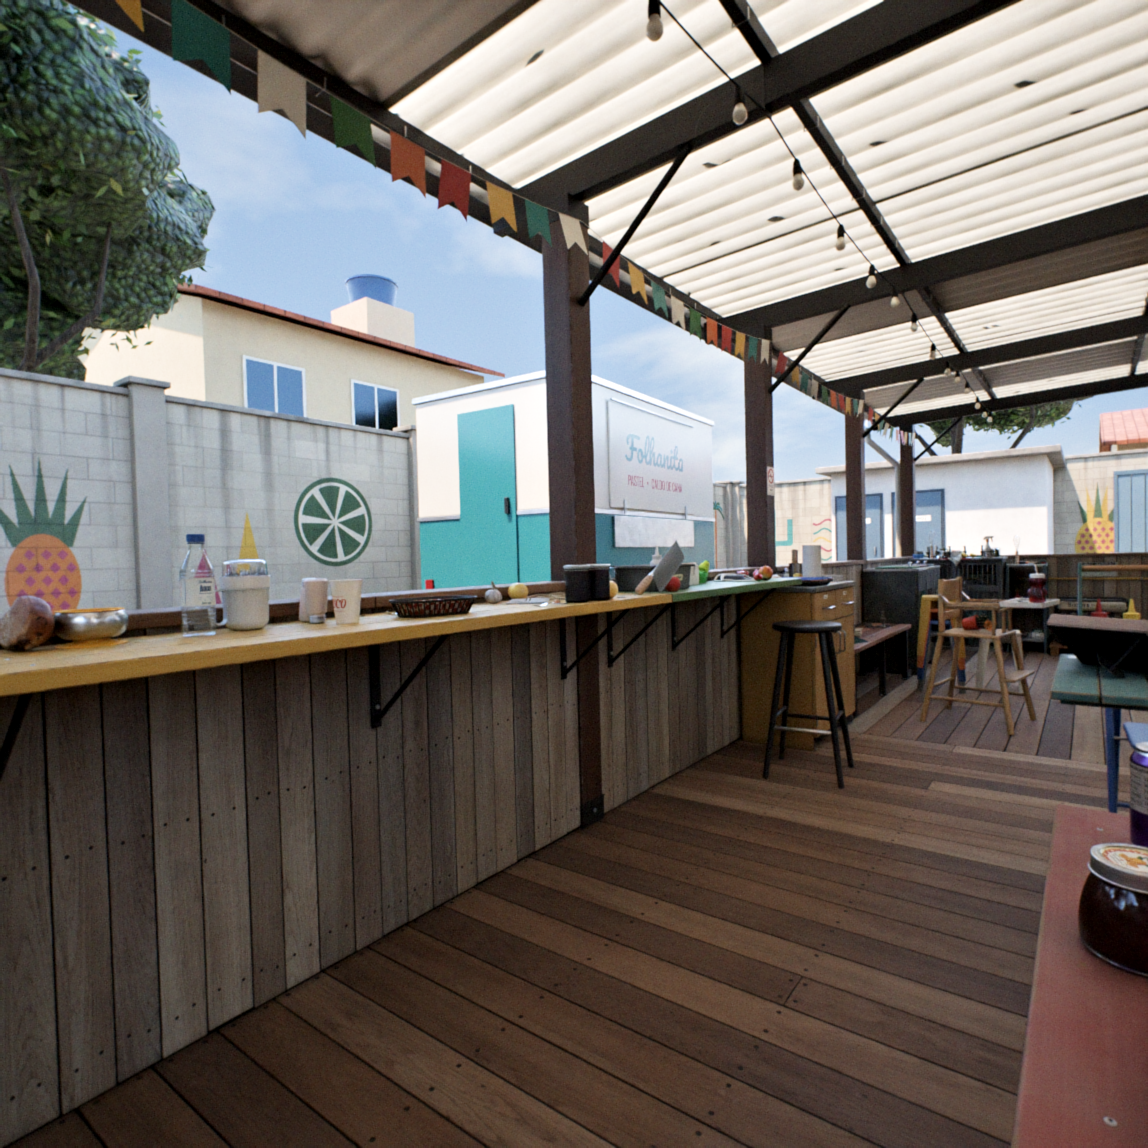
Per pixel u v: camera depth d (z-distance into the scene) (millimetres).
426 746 2124
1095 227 3368
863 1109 1340
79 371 8944
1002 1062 1453
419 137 2575
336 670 1871
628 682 3051
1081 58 2420
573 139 2721
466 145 2702
